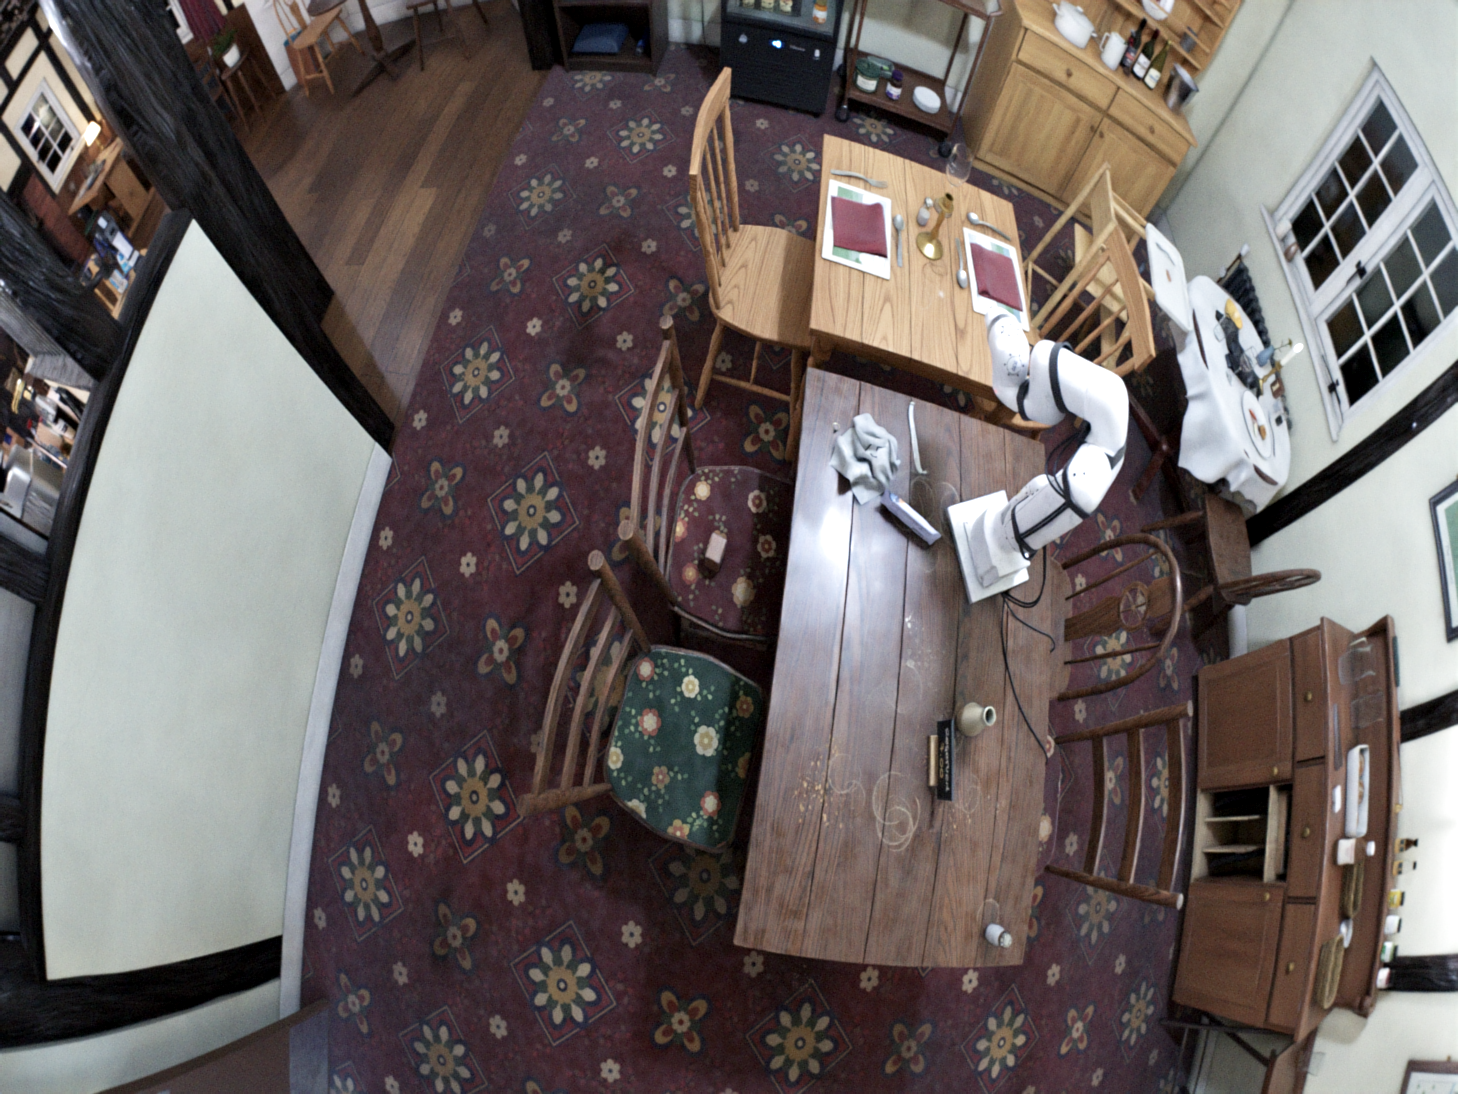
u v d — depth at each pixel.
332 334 2.247
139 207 2.804
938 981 1.541
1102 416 0.684
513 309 2.242
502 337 2.203
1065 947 1.532
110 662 0.715
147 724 0.845
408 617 1.882
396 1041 1.445
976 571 1.148
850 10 2.392
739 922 0.981
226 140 1.329
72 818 0.525
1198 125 1.835
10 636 0.414
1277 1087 0.581
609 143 2.531
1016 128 2.222
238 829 1.216
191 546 1.019
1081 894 1.585
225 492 1.144
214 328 0.998
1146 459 2.087
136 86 0.508
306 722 1.621
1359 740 0.798
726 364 2.159
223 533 1.151
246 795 1.270
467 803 1.712
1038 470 1.241
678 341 2.187
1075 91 1.877
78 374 0.675
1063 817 1.675
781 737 1.080
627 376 2.144
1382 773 0.622
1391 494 0.731
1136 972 1.457
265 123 2.933
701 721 1.363
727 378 1.946
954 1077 1.428
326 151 2.690
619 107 2.618
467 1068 1.442
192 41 2.254
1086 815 1.670
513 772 1.746
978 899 0.976
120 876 0.667
